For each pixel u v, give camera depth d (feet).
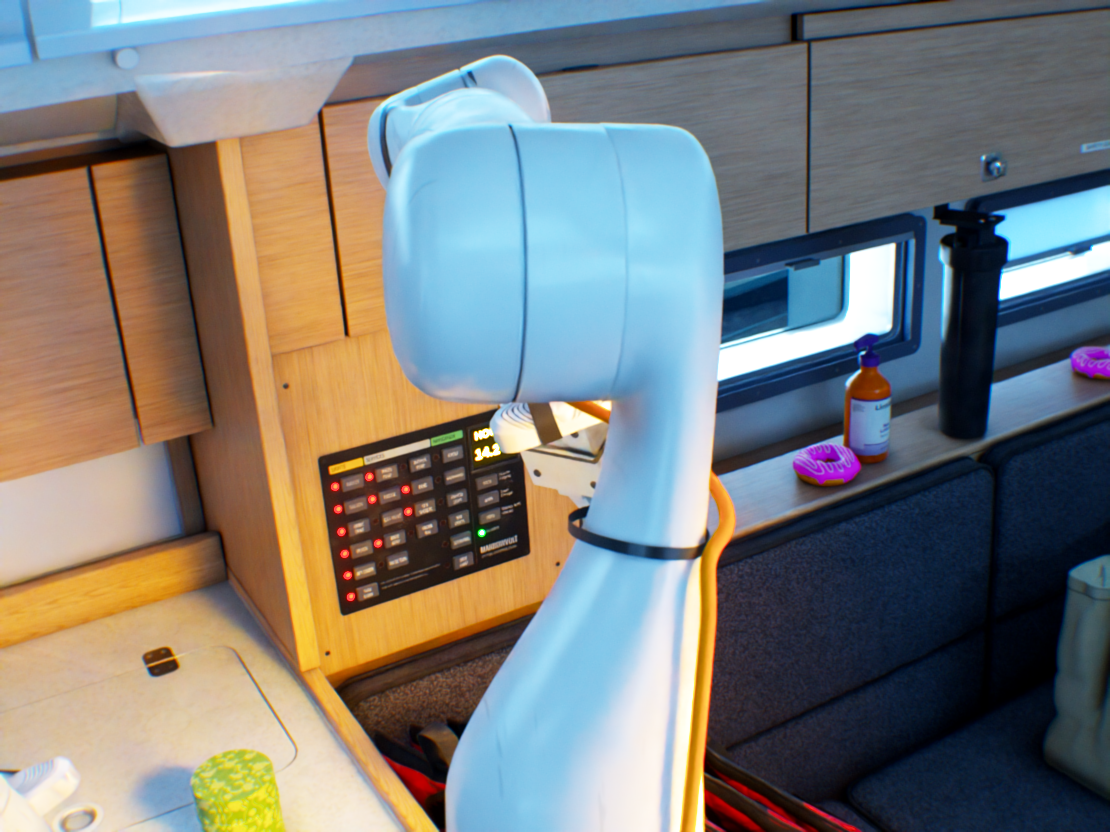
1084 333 8.726
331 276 4.207
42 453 4.600
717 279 1.249
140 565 5.204
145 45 3.297
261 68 3.499
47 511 5.261
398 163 1.275
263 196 3.998
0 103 3.196
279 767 4.196
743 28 4.883
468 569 4.945
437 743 3.671
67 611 5.097
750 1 4.187
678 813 1.320
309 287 4.179
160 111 3.446
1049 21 5.609
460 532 4.868
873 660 6.067
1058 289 8.399
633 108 4.610
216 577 5.405
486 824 1.307
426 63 4.257
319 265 4.172
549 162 1.214
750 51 4.799
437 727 3.714
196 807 3.718
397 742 4.075
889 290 7.619
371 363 4.454
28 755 4.317
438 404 4.649
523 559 5.083
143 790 4.111
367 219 4.209
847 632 5.910
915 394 7.976
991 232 6.184
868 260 7.770
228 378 4.497
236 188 3.914
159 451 5.441
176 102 3.444
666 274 1.208
